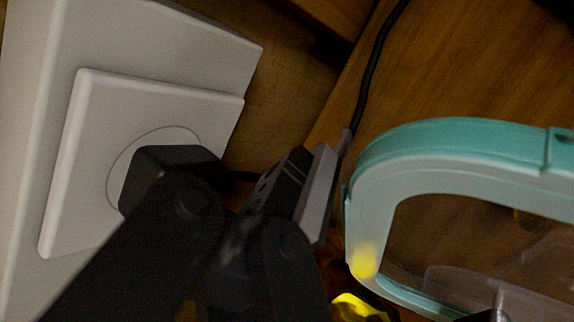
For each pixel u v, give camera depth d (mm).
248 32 213
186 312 398
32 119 111
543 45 183
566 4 170
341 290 157
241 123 264
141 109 127
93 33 107
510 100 193
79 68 110
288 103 300
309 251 60
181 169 132
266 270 51
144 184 128
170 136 147
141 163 129
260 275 52
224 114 167
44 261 145
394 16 219
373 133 238
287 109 305
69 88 112
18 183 121
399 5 216
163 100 133
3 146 126
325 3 192
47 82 106
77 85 108
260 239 54
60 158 118
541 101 185
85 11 102
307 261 58
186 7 170
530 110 188
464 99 205
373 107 237
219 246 54
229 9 191
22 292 146
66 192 123
